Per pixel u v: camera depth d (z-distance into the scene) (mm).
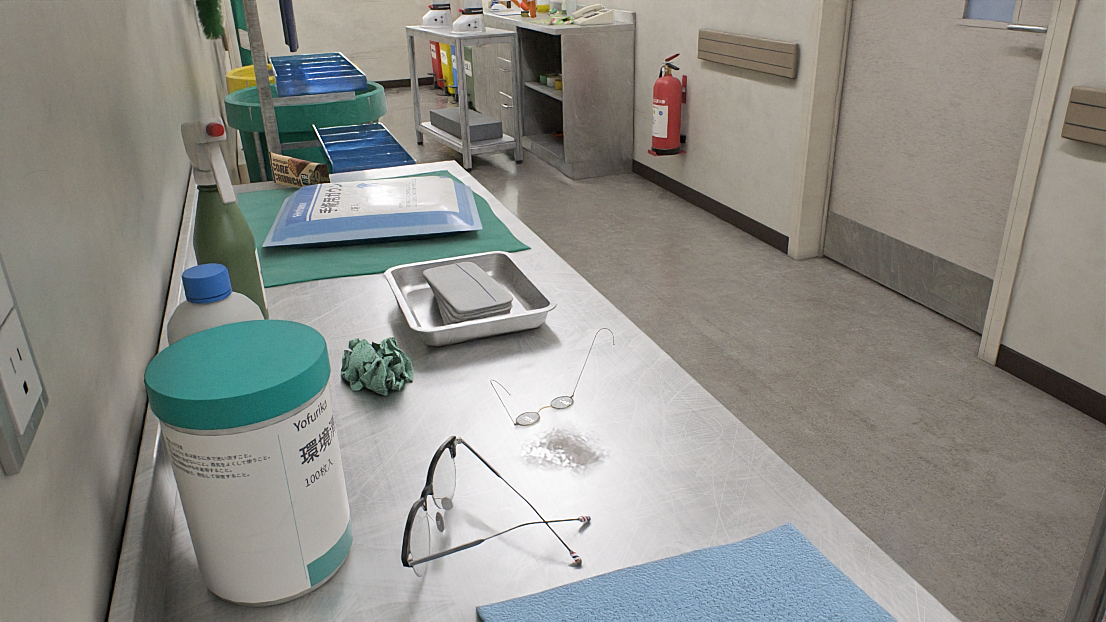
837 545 577
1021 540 1794
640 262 3430
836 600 522
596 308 966
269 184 1533
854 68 3066
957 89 2633
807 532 591
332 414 542
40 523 393
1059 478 1994
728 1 3577
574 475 662
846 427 2229
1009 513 1879
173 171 1197
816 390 2416
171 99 1348
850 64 3083
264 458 491
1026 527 1833
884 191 3024
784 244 3474
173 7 1716
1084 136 2100
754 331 2793
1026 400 2331
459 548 541
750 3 3425
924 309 2919
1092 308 2190
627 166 4776
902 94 2860
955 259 2758
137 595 472
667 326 2849
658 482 650
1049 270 2294
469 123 5026
